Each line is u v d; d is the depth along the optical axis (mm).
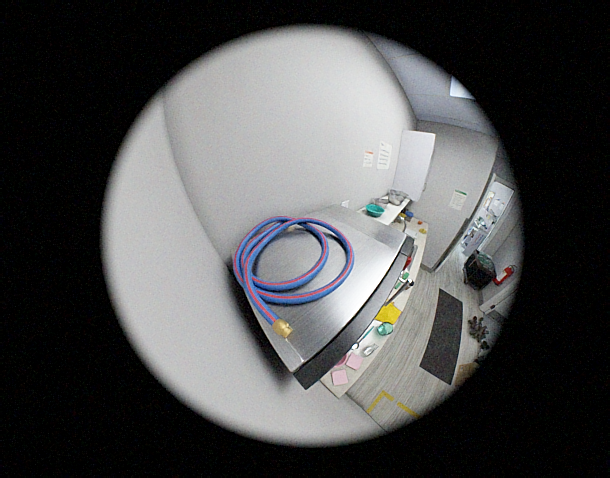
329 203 573
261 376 104
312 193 473
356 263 260
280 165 333
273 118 241
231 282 306
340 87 280
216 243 304
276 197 379
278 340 140
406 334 1070
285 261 271
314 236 345
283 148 309
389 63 278
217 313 130
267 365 148
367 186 758
